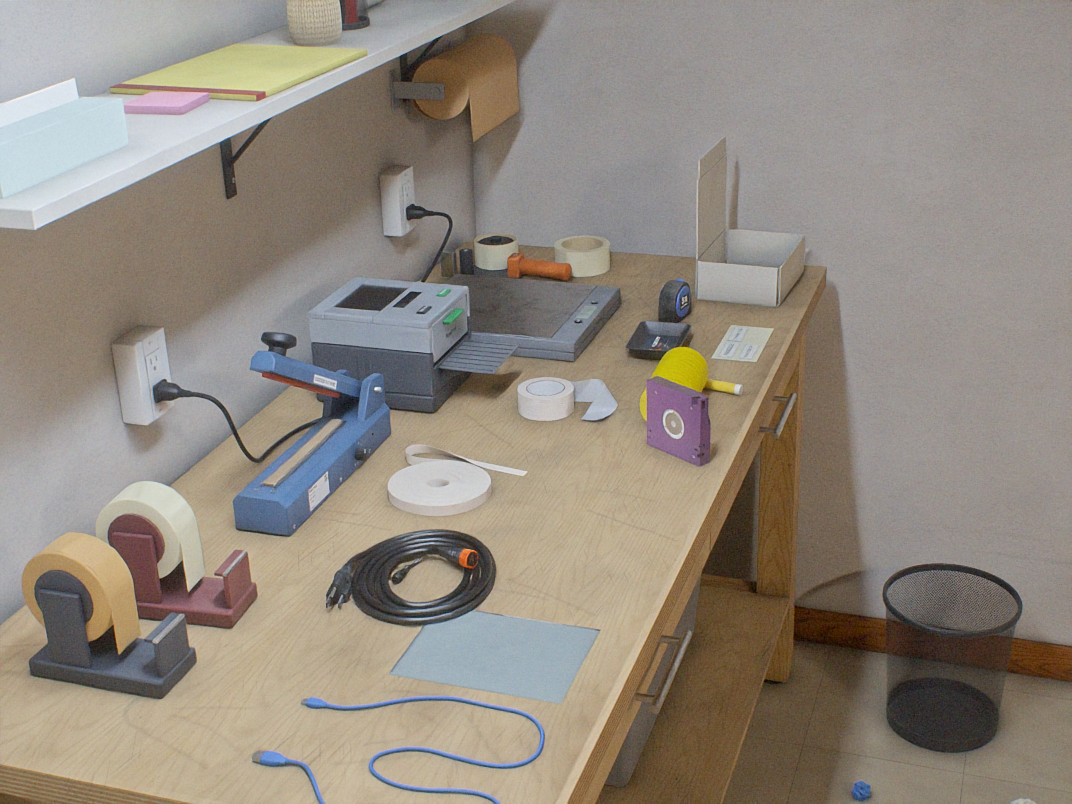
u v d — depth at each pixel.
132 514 1.722
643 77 2.922
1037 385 2.906
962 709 3.040
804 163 2.884
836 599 3.236
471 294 2.665
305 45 2.121
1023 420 2.942
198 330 2.149
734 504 3.226
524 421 2.246
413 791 1.457
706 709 2.706
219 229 2.176
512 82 2.881
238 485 2.083
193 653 1.665
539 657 1.662
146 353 1.961
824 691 3.119
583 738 1.525
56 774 1.503
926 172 2.815
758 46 2.825
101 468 1.955
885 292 2.932
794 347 2.551
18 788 1.528
